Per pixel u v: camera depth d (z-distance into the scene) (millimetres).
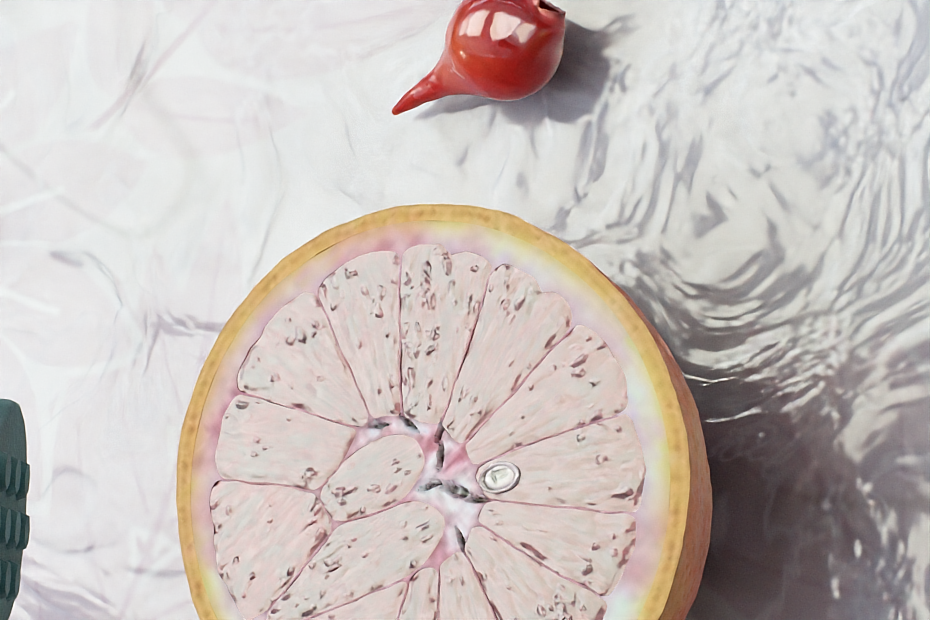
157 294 367
